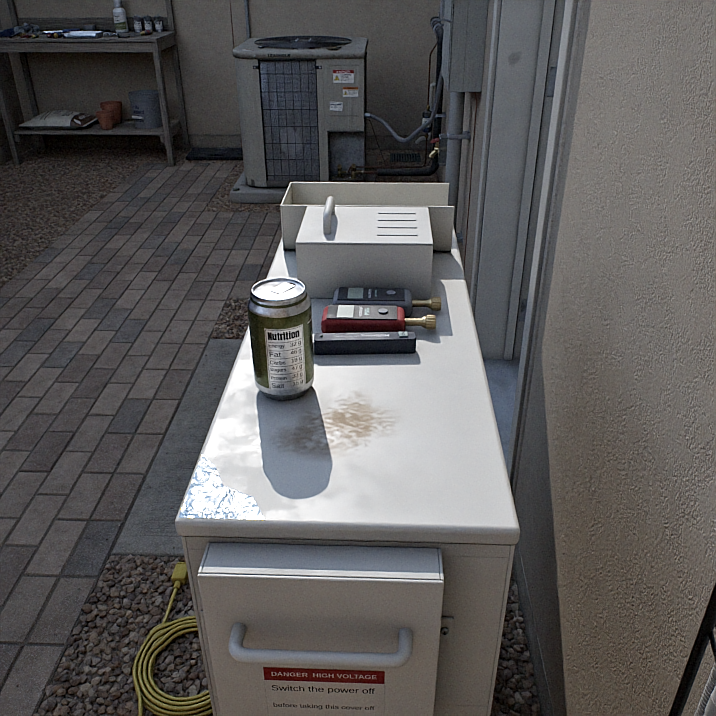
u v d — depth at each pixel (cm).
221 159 528.6
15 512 201.4
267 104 418.4
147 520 198.1
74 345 285.7
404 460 67.3
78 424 238.3
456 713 72.6
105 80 535.9
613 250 104.1
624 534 97.3
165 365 271.4
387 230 97.8
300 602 59.3
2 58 520.9
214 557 60.0
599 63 112.6
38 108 548.5
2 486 211.3
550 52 216.9
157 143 558.9
